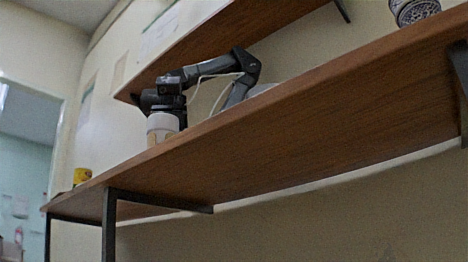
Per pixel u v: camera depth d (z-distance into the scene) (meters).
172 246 1.123
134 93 1.375
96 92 2.344
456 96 0.337
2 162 5.338
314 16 0.927
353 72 0.314
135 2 2.346
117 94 1.371
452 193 0.517
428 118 0.431
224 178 0.690
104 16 3.000
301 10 0.934
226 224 0.961
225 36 1.054
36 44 2.629
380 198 0.642
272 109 0.392
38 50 2.638
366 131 0.472
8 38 2.362
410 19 0.322
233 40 1.076
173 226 1.150
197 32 1.025
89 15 2.944
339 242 0.684
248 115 0.405
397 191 0.616
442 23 0.237
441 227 0.515
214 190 0.797
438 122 0.447
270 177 0.700
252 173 0.662
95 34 3.114
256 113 0.401
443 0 0.606
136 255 1.291
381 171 0.659
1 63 2.267
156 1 1.972
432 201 0.548
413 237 0.556
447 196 0.524
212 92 1.197
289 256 0.770
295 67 0.932
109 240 0.684
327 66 0.332
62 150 2.629
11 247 1.053
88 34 3.201
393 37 0.278
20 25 2.495
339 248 0.679
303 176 0.709
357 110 0.401
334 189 0.736
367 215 0.654
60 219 1.271
